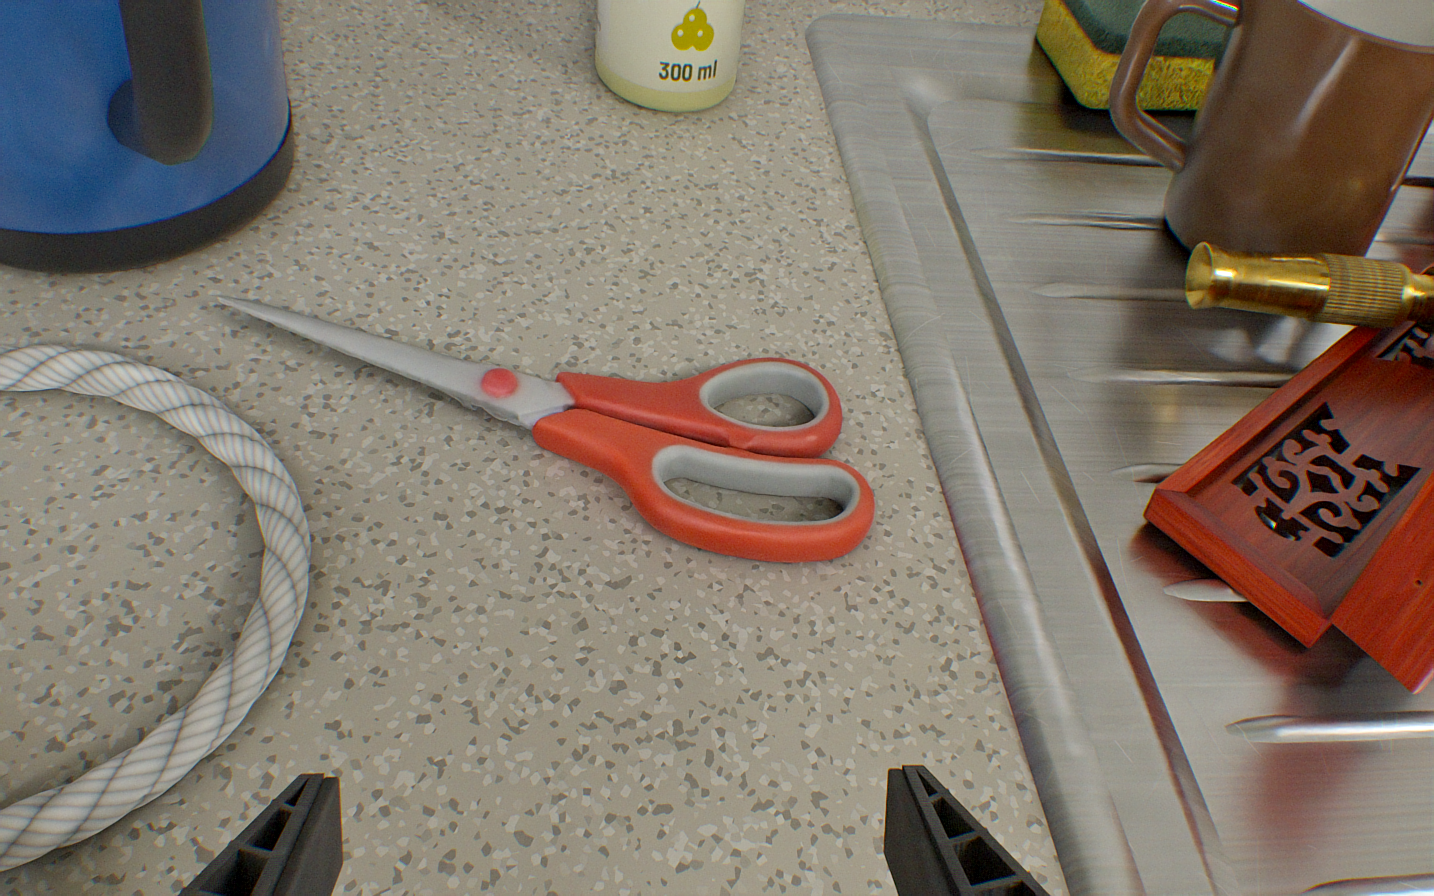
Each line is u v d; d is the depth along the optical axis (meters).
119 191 0.369
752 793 0.291
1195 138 0.475
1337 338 0.463
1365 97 0.418
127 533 0.320
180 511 0.327
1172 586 0.362
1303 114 0.429
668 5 0.474
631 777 0.290
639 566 0.335
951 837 0.155
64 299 0.378
